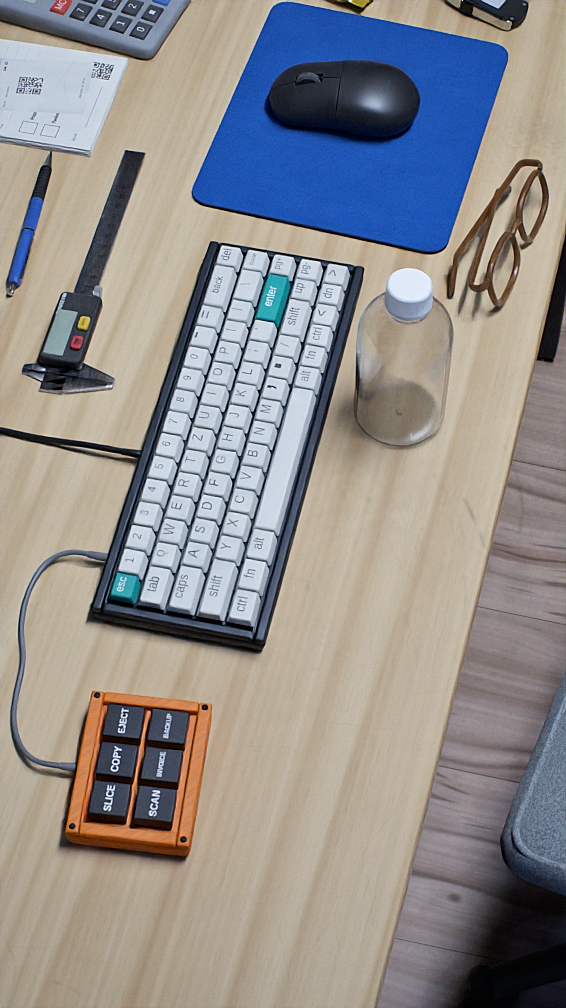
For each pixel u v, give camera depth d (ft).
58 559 4.954
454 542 4.995
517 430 5.182
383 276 5.434
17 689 4.750
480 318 5.364
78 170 5.623
